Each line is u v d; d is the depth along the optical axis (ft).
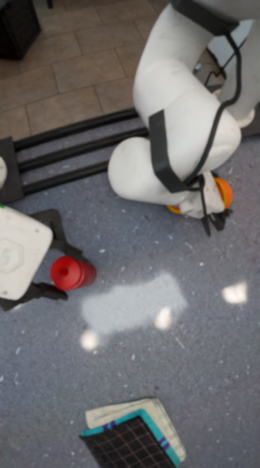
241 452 1.351
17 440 1.371
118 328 1.519
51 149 1.741
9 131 4.412
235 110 1.556
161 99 0.654
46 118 4.458
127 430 1.300
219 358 1.482
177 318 1.530
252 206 1.667
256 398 1.428
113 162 0.839
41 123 4.438
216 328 1.518
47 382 1.453
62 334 1.510
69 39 4.866
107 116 1.725
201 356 1.486
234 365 1.473
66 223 1.641
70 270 1.009
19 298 0.884
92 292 1.559
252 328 1.516
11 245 0.751
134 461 1.260
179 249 1.611
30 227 0.779
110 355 1.488
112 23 4.970
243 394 1.435
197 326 1.521
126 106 4.505
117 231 1.631
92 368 1.473
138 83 0.718
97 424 1.367
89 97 4.545
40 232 0.806
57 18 5.030
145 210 1.658
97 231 1.631
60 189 1.684
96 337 1.508
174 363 1.479
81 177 1.674
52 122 4.441
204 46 0.665
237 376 1.459
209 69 4.708
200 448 1.368
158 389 1.449
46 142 1.752
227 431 1.388
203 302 1.548
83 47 4.810
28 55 4.784
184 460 1.351
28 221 0.773
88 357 1.485
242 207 1.665
